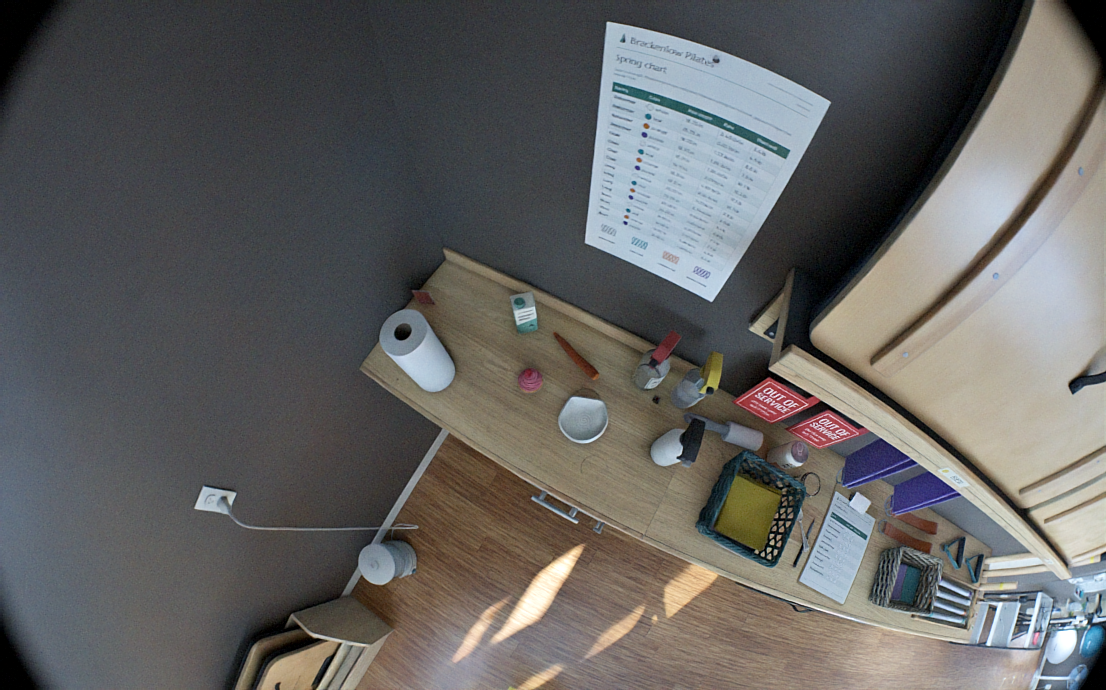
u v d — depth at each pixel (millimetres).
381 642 1193
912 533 655
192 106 218
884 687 883
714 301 633
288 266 548
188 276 347
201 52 175
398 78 500
